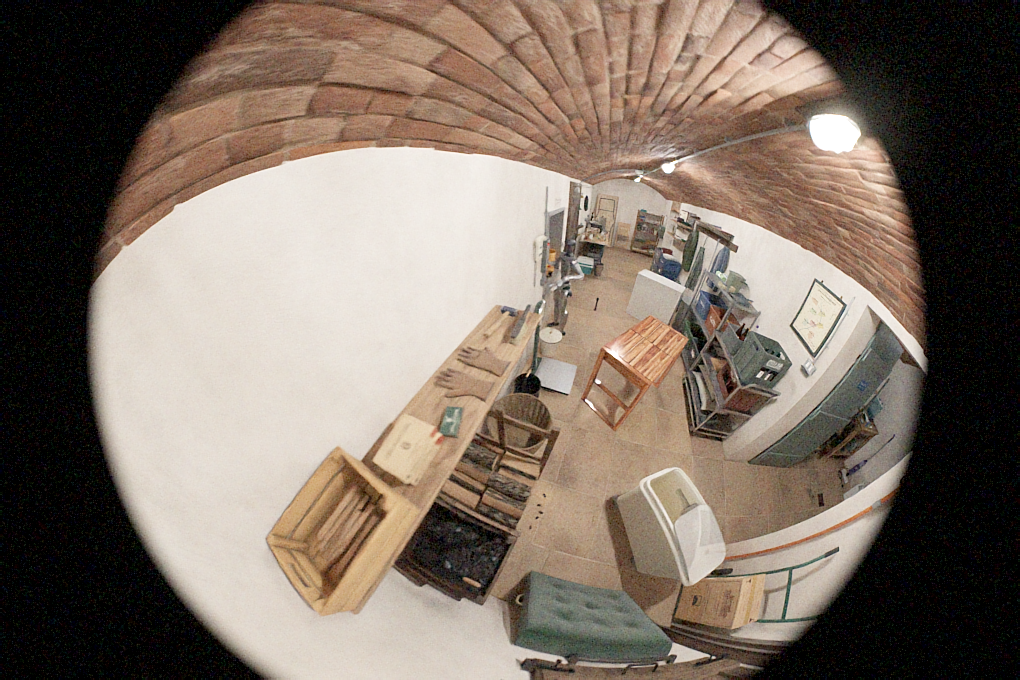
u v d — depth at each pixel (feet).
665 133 2.652
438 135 1.492
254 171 0.466
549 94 1.415
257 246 0.691
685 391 6.763
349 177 1.102
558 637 0.986
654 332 5.817
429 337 2.631
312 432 1.288
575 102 1.663
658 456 5.038
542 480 4.954
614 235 21.500
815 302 1.825
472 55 0.646
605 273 15.551
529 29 0.471
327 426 1.438
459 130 1.581
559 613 1.556
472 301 3.407
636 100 1.496
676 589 1.887
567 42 0.603
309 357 1.233
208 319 0.471
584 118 2.140
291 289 1.002
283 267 0.906
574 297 12.457
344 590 0.566
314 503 1.162
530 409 6.066
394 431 1.855
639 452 5.256
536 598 1.941
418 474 1.723
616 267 16.742
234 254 0.560
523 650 0.855
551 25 0.432
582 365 8.206
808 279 2.051
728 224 6.248
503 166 3.003
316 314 1.233
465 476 3.717
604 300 12.205
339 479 1.457
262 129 0.302
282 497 0.908
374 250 1.575
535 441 5.822
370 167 1.216
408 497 1.599
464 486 3.621
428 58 0.562
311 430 1.279
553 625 1.227
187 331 0.332
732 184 3.671
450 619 1.268
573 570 3.024
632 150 4.693
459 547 3.073
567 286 8.349
